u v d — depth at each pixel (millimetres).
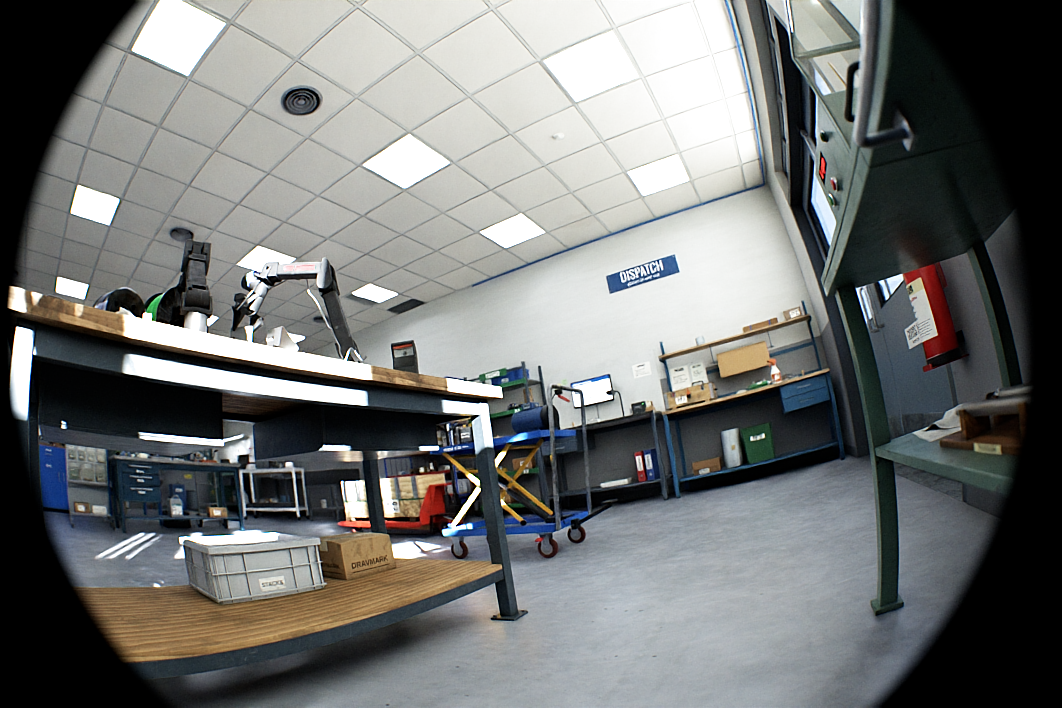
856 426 3222
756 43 2353
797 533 1664
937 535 889
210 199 3520
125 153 2497
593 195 4769
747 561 1516
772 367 4152
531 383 5746
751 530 2018
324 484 6611
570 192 4670
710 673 737
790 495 2628
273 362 915
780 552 1483
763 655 733
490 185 4355
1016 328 616
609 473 5173
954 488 1192
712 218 5026
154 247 3909
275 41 2174
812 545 1413
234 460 9790
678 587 1445
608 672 874
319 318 6873
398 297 6658
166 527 4416
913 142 296
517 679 907
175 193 3247
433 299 6949
